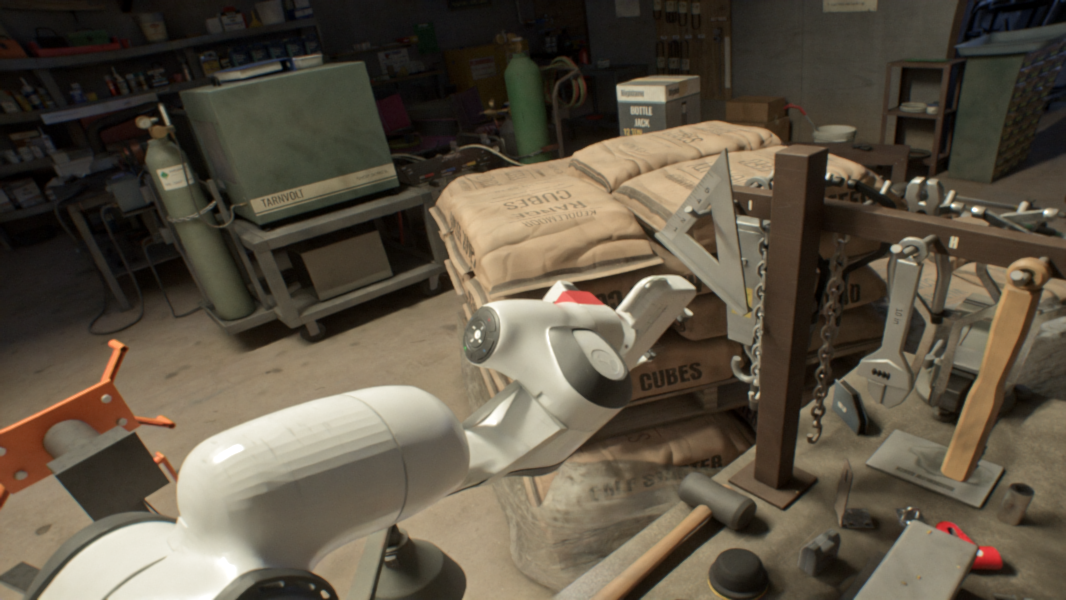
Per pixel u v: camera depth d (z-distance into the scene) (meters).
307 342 3.290
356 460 0.375
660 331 0.784
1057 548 0.838
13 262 5.468
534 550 1.871
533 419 0.610
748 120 5.480
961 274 2.259
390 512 0.396
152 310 3.960
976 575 0.811
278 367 3.082
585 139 7.042
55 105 5.651
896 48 4.619
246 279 3.602
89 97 5.780
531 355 0.598
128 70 6.330
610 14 6.519
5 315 4.240
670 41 6.017
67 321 3.983
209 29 6.202
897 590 0.698
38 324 4.003
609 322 0.701
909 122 4.830
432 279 3.592
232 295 3.172
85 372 3.282
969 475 0.673
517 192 1.643
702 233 1.406
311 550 0.357
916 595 0.688
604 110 7.252
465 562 1.860
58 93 5.615
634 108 2.238
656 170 1.658
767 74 5.555
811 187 0.716
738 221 0.918
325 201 3.098
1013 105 4.027
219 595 0.303
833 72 5.096
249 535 0.334
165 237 3.621
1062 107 6.049
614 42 6.666
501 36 3.976
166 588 0.313
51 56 5.482
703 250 0.852
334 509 0.361
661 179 1.592
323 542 0.363
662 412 1.753
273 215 2.967
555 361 0.595
